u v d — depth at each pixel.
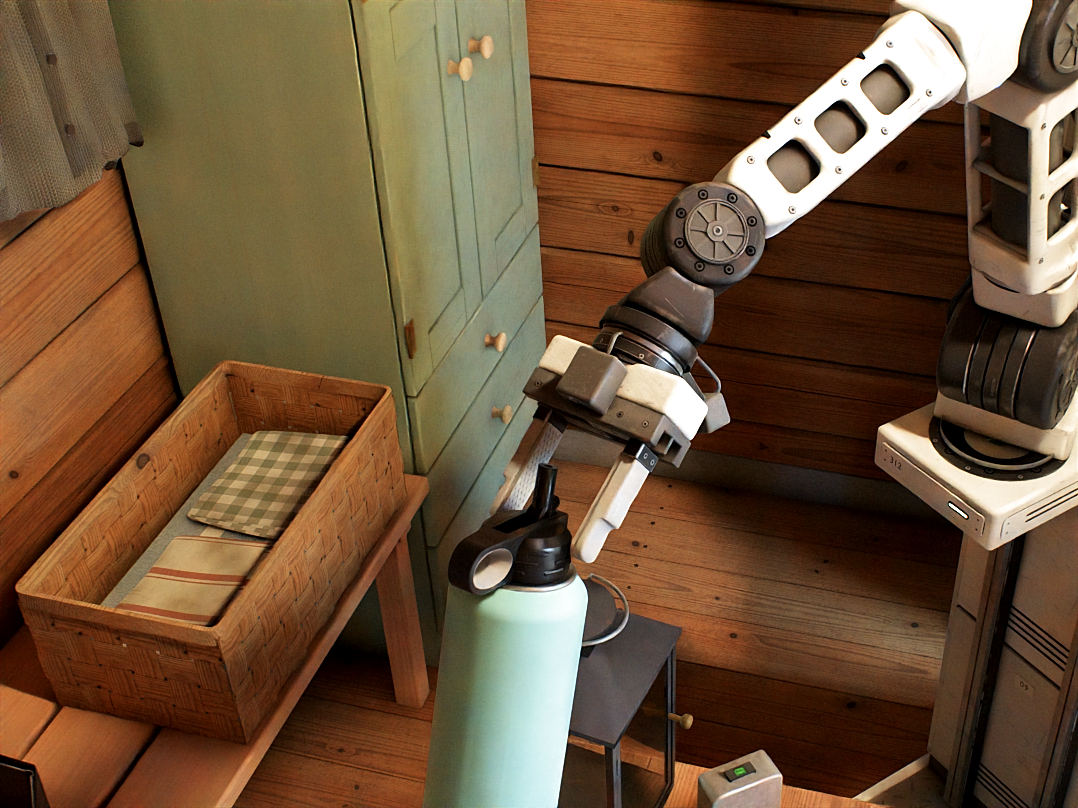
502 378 2.466
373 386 2.006
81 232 1.942
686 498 2.814
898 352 2.548
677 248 0.945
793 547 2.698
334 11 1.751
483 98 2.185
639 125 2.415
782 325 2.579
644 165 2.458
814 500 2.802
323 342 2.078
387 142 1.864
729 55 2.298
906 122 1.003
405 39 1.869
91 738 1.754
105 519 1.836
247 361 2.141
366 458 1.955
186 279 2.075
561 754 0.960
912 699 2.394
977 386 1.352
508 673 0.907
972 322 1.345
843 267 2.474
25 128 1.649
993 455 1.419
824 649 2.487
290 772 2.275
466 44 2.072
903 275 2.453
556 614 0.906
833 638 2.508
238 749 1.740
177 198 1.990
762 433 2.737
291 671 1.832
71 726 1.769
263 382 2.061
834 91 0.989
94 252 1.977
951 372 1.359
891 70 1.012
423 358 2.102
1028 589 1.731
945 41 1.008
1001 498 1.366
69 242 1.920
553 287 2.662
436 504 2.250
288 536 1.757
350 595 1.955
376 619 2.419
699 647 2.491
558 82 2.416
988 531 1.365
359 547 1.979
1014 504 1.361
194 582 1.827
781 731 2.339
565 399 0.949
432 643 2.418
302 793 2.242
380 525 2.039
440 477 2.248
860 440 2.695
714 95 2.350
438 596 2.346
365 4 1.741
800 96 2.308
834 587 2.610
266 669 1.761
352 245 1.958
